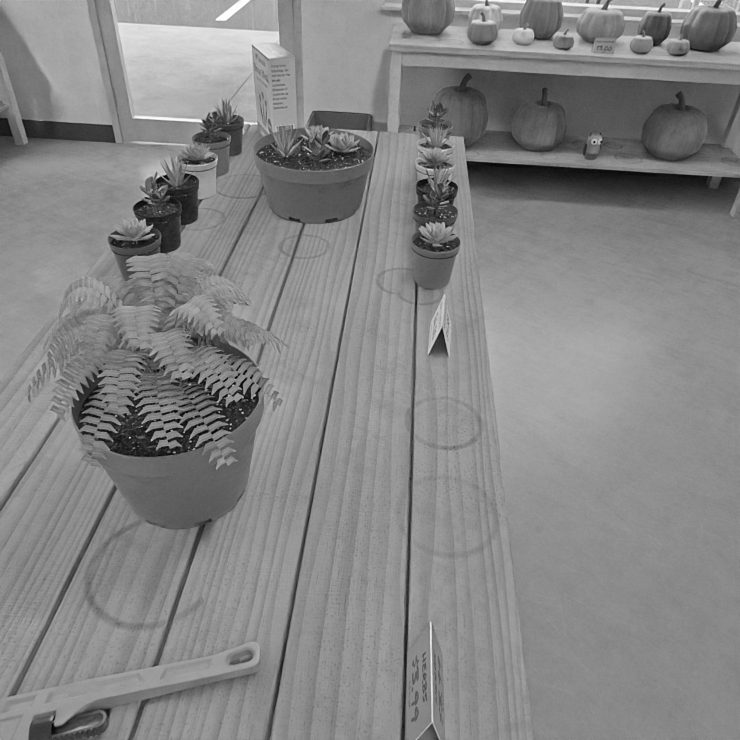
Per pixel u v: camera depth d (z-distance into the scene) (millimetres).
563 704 1343
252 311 1104
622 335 2393
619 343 2353
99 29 3334
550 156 3178
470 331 1082
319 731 585
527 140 3143
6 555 714
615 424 2015
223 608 675
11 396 915
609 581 1576
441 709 588
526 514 1727
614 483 1824
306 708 600
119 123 3637
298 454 849
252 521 763
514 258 2818
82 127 3654
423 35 2977
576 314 2492
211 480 696
